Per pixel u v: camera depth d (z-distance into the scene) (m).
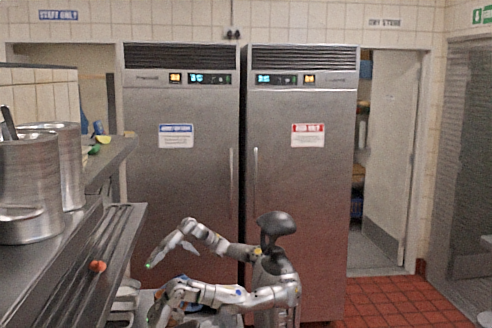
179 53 2.466
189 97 2.514
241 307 1.240
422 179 3.694
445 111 3.405
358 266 4.015
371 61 4.636
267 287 1.306
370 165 4.579
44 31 3.144
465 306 3.136
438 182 3.520
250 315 2.837
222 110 2.549
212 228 2.690
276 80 2.549
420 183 3.700
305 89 2.586
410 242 3.878
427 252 3.754
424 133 3.616
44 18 3.122
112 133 4.442
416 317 3.163
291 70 2.553
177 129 2.543
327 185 2.714
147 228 2.645
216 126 2.565
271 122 2.595
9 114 0.417
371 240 4.591
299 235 2.762
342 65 2.589
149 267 1.498
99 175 1.023
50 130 0.537
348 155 2.689
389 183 4.161
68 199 0.567
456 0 3.257
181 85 2.499
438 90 3.559
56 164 0.481
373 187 4.516
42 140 0.454
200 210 2.659
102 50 6.892
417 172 3.741
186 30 3.249
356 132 5.430
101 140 1.410
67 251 0.478
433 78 3.528
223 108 2.548
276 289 1.303
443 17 3.436
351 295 3.483
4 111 0.414
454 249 3.290
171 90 2.495
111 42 3.207
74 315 0.905
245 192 2.734
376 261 4.129
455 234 3.279
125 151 1.375
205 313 1.620
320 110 2.613
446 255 3.405
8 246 0.451
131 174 2.568
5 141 0.432
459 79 3.383
